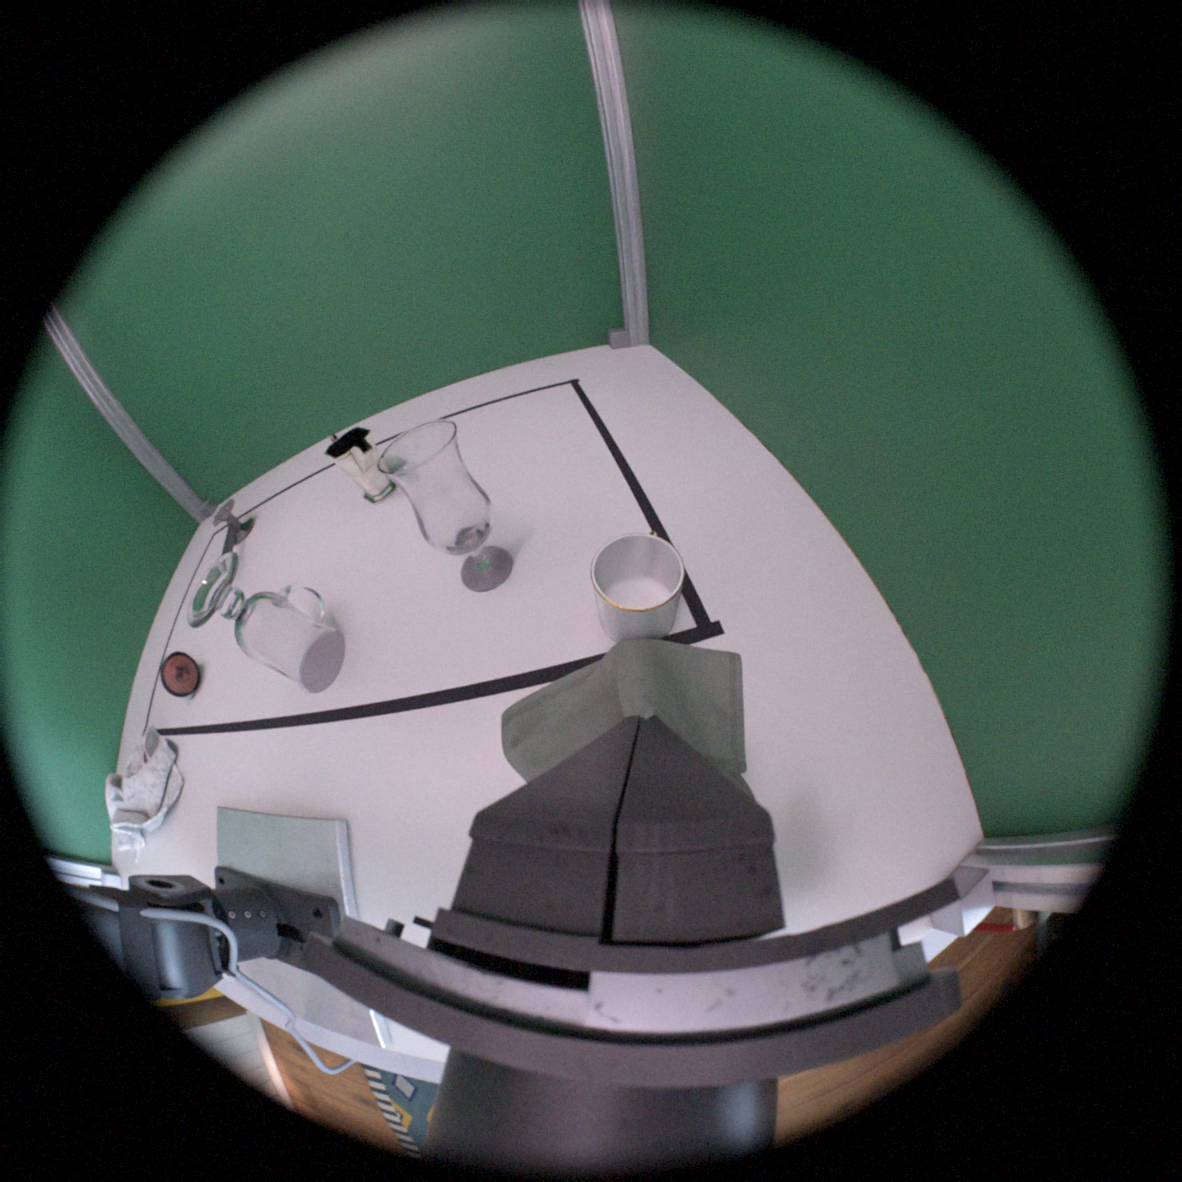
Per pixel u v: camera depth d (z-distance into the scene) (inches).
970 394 4.10
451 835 7.64
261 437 21.17
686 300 15.49
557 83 6.30
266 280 11.79
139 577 14.91
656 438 15.63
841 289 6.38
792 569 10.69
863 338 6.66
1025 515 3.55
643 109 7.11
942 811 5.23
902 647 8.35
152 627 15.64
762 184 6.08
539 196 13.49
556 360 23.29
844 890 5.10
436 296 17.95
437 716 9.69
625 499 13.53
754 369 12.87
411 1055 3.19
